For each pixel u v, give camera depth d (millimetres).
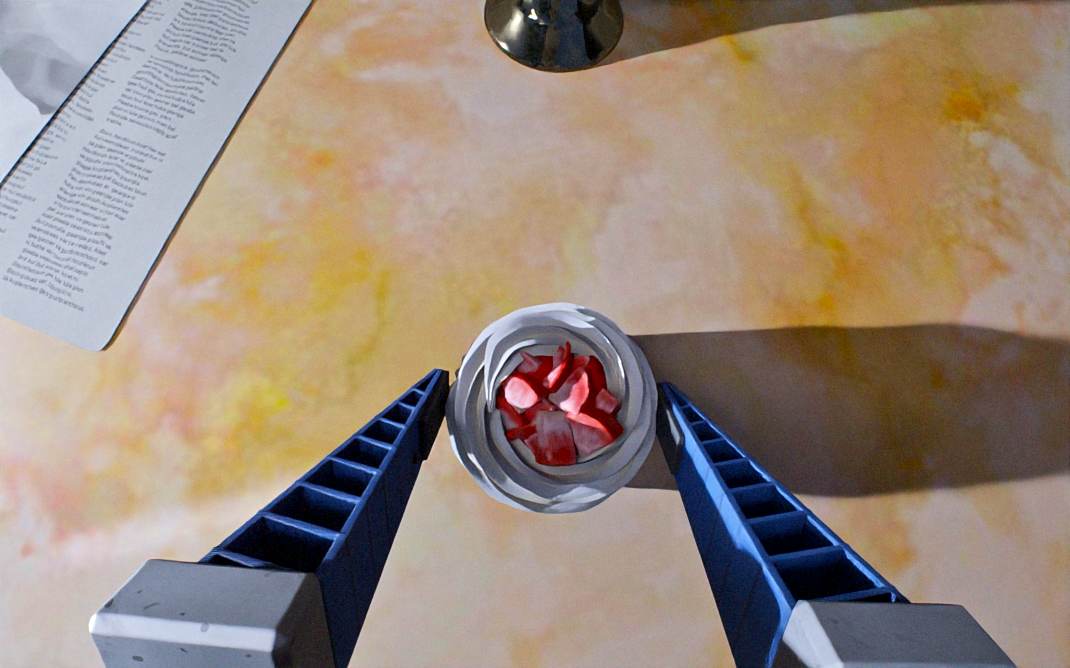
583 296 192
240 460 170
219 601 61
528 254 194
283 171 196
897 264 203
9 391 170
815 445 184
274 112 202
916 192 212
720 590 95
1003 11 241
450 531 170
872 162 214
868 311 198
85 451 168
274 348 180
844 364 192
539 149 205
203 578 64
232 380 176
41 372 173
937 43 233
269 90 204
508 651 162
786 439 184
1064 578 178
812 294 198
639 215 201
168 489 167
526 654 162
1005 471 186
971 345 197
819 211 207
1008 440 189
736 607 87
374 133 202
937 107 224
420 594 164
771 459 182
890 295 200
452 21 217
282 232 190
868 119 219
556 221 198
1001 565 178
